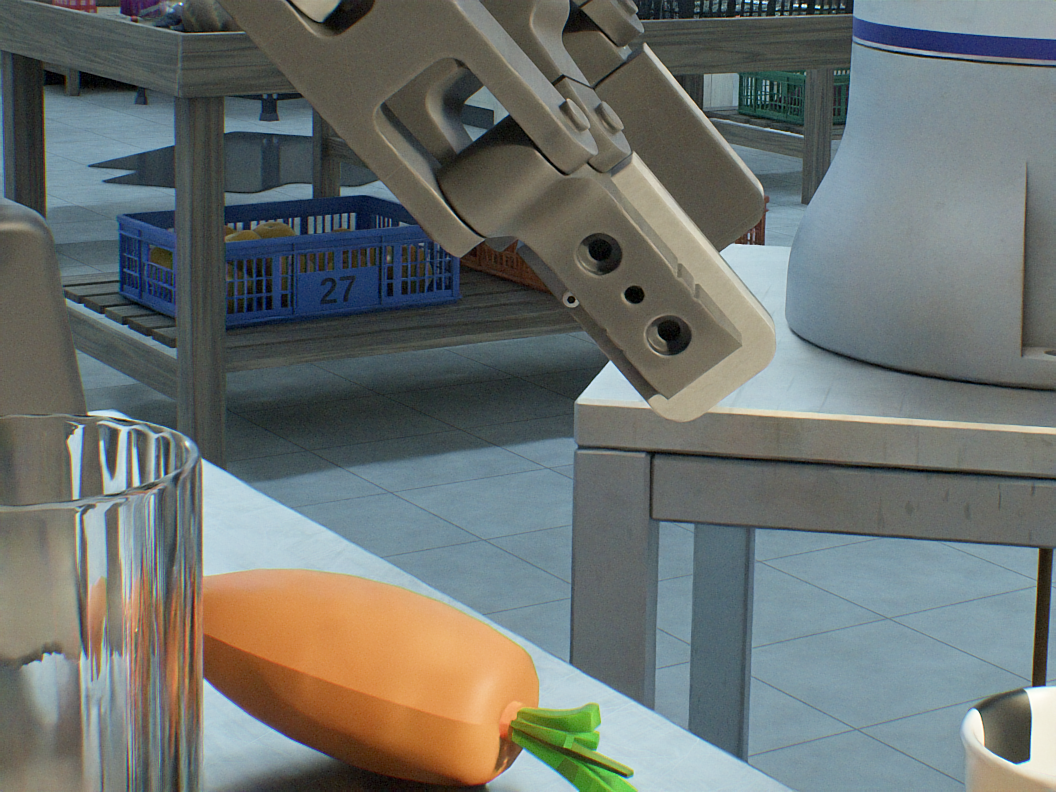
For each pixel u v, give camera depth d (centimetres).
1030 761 43.2
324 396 448.7
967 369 78.2
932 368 78.8
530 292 447.9
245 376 462.9
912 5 80.3
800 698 299.6
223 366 381.2
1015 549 364.6
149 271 421.8
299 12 31.1
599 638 76.1
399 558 351.7
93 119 841.2
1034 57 77.9
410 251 434.2
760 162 779.8
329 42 31.2
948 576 350.5
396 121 32.7
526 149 31.9
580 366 479.4
